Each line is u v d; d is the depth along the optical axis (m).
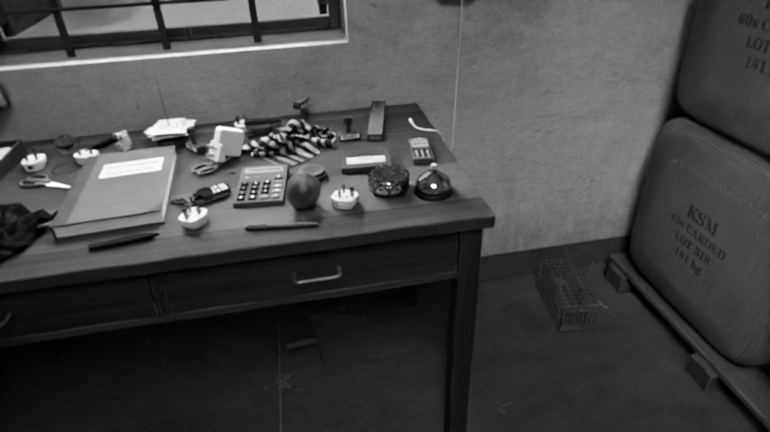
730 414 1.467
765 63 1.256
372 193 1.088
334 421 1.491
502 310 1.858
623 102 1.698
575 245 1.998
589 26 1.536
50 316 0.957
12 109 1.357
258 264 0.983
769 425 1.339
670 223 1.641
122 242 0.951
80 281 0.905
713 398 1.514
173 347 1.758
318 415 1.509
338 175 1.162
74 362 1.715
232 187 1.131
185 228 0.996
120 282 0.947
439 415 1.496
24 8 1.607
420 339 1.751
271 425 1.486
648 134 1.785
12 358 1.738
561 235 1.957
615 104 1.696
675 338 1.717
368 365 1.663
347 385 1.598
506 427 1.455
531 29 1.508
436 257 1.057
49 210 1.072
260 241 0.950
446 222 0.988
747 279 1.375
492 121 1.644
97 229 0.991
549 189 1.830
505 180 1.774
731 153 1.391
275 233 0.971
